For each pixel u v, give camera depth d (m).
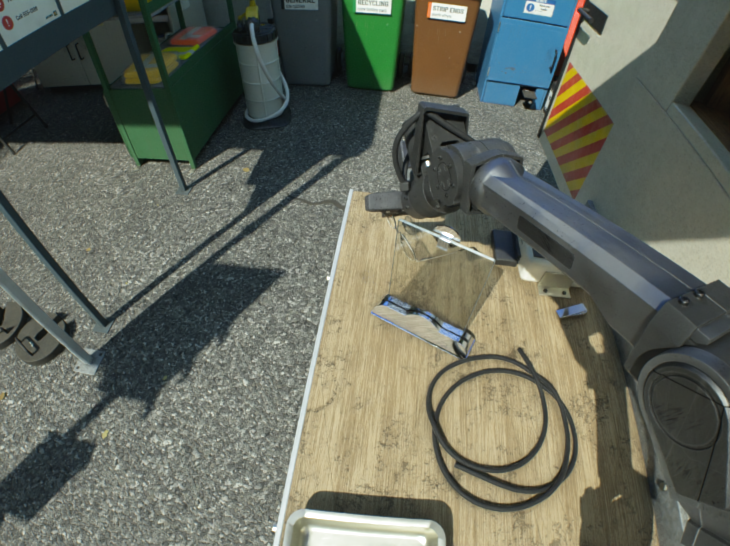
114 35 2.571
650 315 0.199
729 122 0.496
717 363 0.155
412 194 0.468
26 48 0.995
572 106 1.280
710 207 0.435
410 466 0.486
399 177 0.463
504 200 0.306
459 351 0.578
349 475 0.477
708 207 0.439
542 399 0.538
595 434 0.514
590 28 1.139
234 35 2.142
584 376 0.570
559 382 0.563
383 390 0.550
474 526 0.442
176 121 2.008
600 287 0.231
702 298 0.185
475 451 0.499
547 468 0.485
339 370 0.567
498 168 0.323
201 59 2.110
